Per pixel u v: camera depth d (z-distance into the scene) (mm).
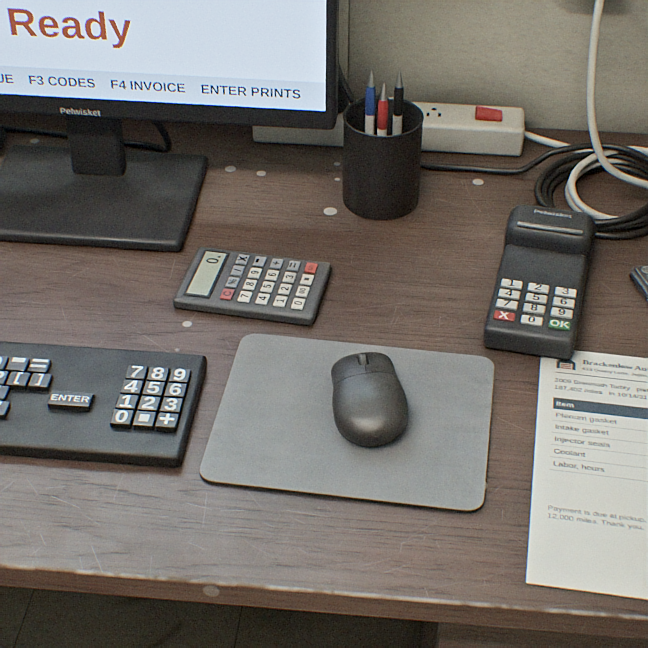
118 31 1240
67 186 1366
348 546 999
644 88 1454
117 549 996
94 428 1080
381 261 1289
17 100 1299
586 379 1151
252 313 1211
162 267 1279
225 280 1243
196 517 1022
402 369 1155
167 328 1205
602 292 1251
